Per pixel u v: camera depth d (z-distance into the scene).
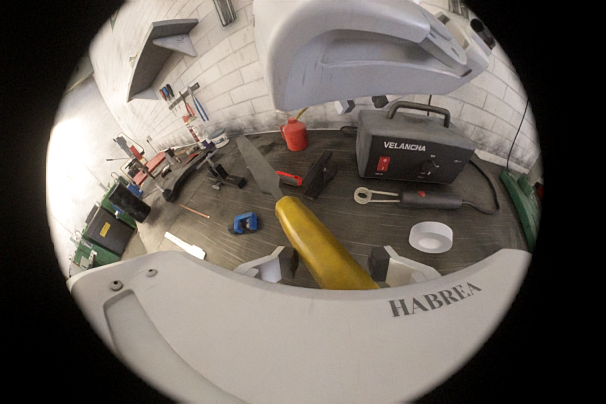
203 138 0.595
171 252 0.052
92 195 0.886
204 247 0.249
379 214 0.223
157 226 0.329
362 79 0.058
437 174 0.192
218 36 0.287
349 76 0.055
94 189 0.940
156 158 1.095
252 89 0.467
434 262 0.130
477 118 0.181
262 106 0.523
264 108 0.529
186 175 0.520
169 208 0.381
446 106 0.242
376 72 0.051
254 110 0.550
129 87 0.305
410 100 0.302
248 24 0.251
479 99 0.136
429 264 0.132
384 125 0.192
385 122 0.200
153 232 0.312
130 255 1.176
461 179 0.200
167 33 0.175
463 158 0.138
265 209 0.292
